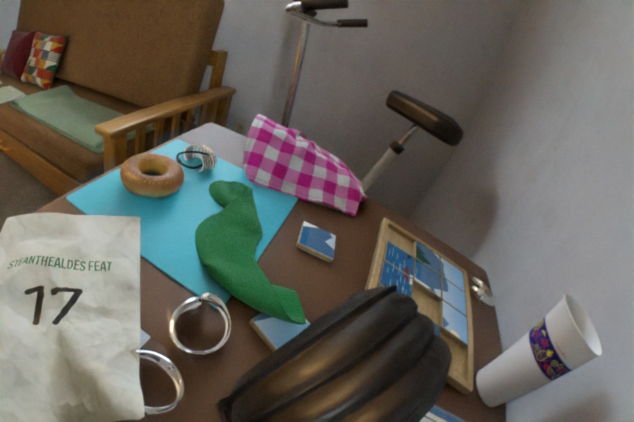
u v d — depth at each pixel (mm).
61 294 285
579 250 167
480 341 266
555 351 115
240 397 115
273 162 490
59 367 227
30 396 205
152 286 314
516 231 359
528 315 245
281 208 445
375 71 939
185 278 324
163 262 338
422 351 84
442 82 771
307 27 740
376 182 1164
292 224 422
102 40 1353
